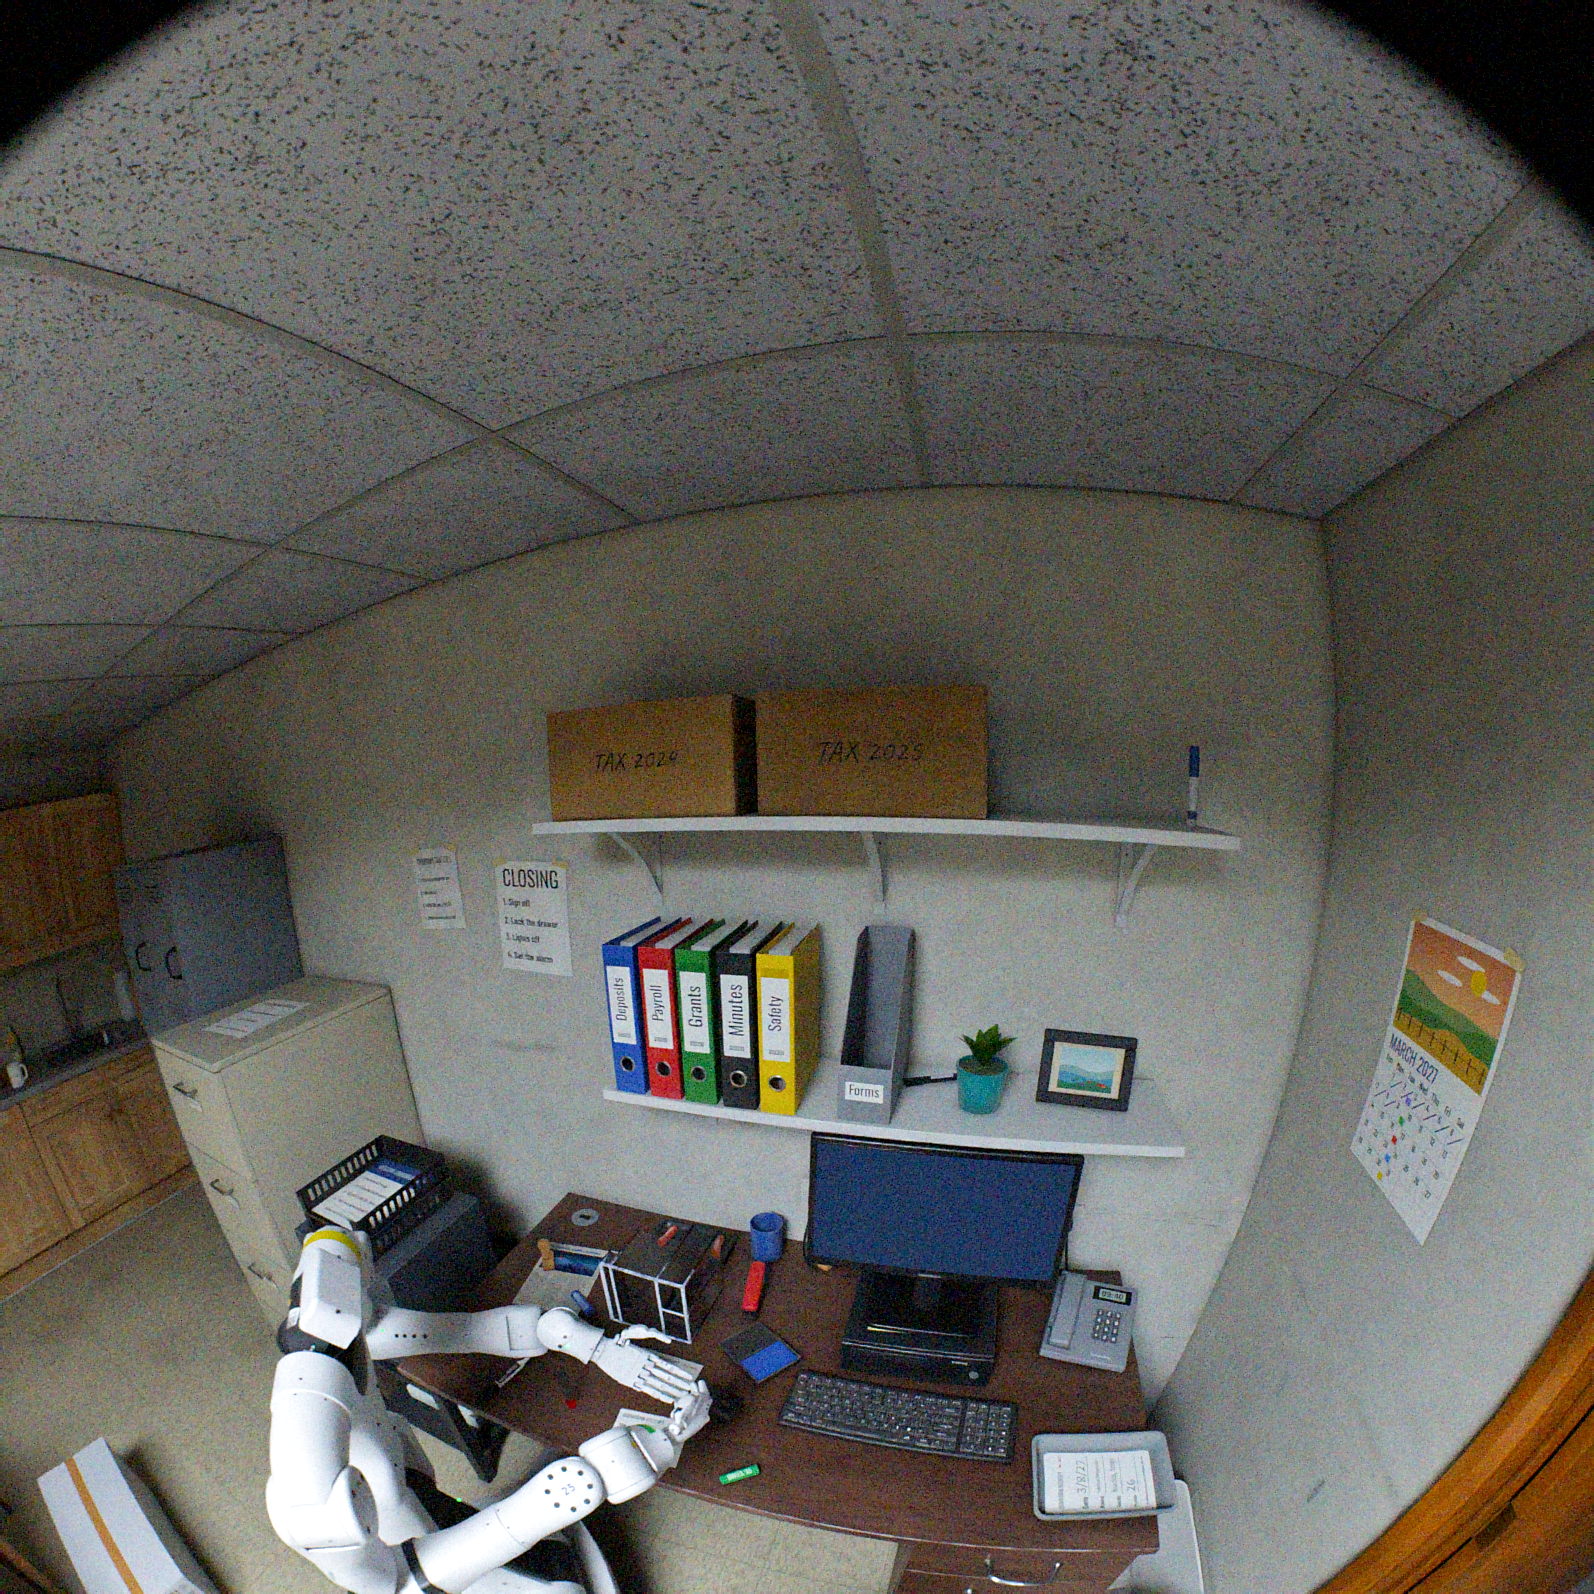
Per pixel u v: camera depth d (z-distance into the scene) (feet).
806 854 4.239
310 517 2.804
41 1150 5.556
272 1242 4.409
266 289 0.966
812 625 3.822
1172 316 1.321
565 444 2.672
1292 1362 2.604
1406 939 2.290
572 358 1.907
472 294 1.367
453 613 4.565
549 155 0.799
